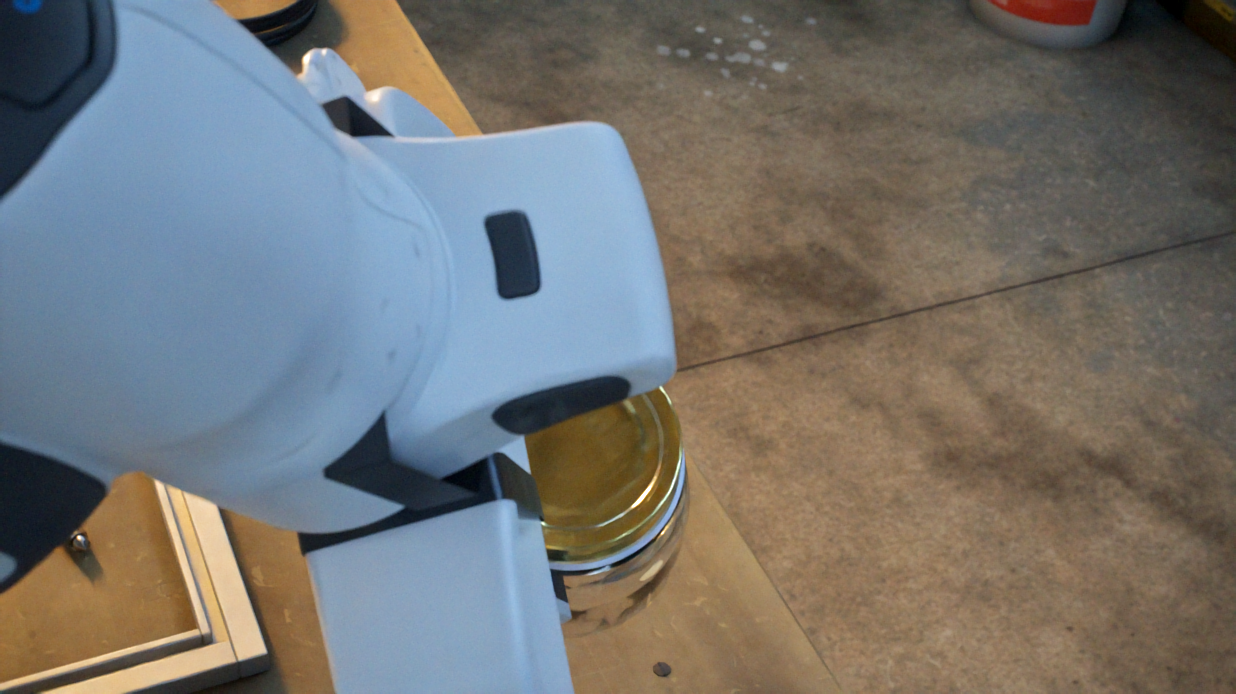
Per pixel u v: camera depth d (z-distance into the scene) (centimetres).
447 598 41.7
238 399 30.9
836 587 184.2
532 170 38.2
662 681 65.7
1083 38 277.1
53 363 27.3
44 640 65.4
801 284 225.0
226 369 29.9
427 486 37.5
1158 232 239.2
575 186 38.1
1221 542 193.0
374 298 34.0
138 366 28.3
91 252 25.8
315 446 34.6
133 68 25.8
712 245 230.4
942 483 197.6
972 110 261.2
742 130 252.8
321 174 30.8
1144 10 289.4
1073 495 197.4
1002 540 191.2
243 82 28.5
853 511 193.2
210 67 27.5
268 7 103.4
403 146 38.4
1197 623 183.4
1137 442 205.2
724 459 198.4
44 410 28.9
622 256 37.5
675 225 233.4
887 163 248.4
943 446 202.5
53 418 29.3
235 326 29.2
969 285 227.1
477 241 37.5
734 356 212.8
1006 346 217.7
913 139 253.8
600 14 276.8
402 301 34.8
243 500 36.2
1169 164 252.9
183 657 63.8
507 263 37.2
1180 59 277.3
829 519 192.0
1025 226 238.4
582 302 37.1
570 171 38.2
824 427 203.8
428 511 42.2
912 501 195.0
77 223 25.3
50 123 24.8
